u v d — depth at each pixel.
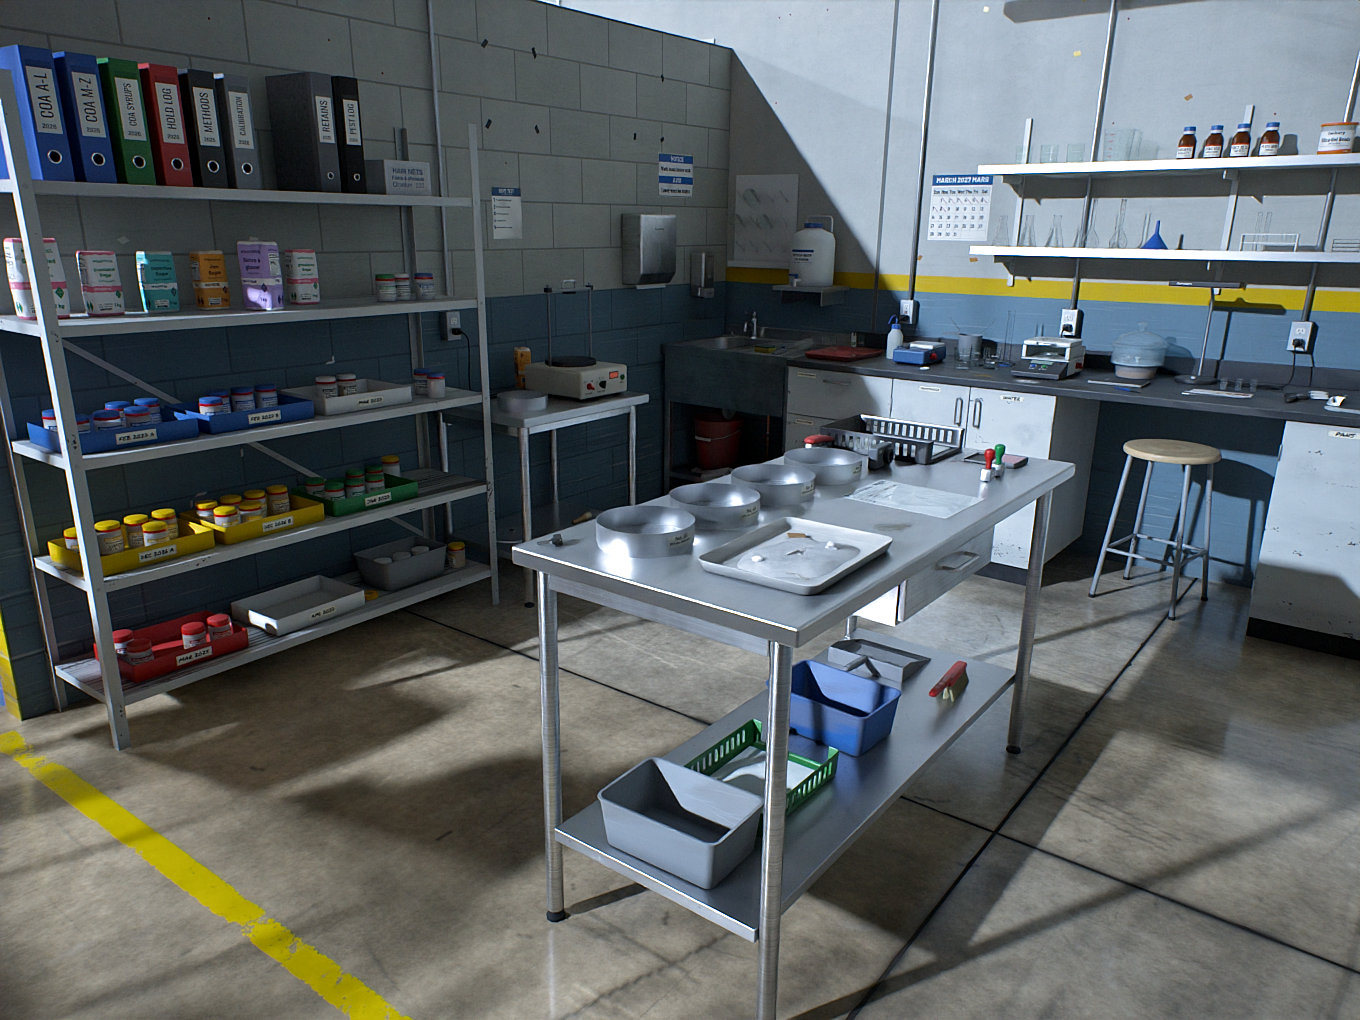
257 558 3.675
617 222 4.881
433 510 4.245
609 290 4.926
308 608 3.621
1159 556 4.609
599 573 1.879
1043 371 4.224
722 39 5.366
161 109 2.816
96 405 3.142
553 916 2.274
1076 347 4.302
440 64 3.911
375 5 3.647
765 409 5.000
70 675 3.095
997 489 2.491
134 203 3.123
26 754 2.954
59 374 2.659
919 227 4.939
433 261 4.052
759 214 5.455
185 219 3.252
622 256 4.943
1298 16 3.871
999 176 4.655
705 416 5.655
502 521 4.484
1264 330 4.160
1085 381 4.191
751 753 2.494
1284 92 3.946
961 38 4.623
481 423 4.003
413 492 3.730
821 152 5.165
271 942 2.203
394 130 3.795
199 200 3.276
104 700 2.975
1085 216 4.447
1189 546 4.244
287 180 3.358
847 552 1.968
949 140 4.757
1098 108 4.320
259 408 3.183
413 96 3.839
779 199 5.360
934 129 4.788
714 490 2.320
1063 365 4.228
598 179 4.721
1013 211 4.652
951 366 4.589
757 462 5.719
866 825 2.244
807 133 5.189
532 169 4.382
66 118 2.685
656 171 5.042
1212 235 4.195
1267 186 4.044
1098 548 4.767
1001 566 4.443
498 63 4.132
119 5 2.998
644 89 4.860
